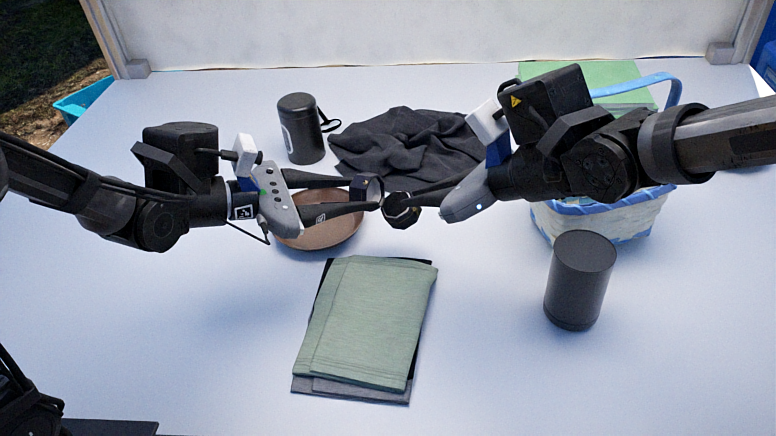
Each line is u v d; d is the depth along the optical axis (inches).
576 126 17.79
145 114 45.61
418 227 32.94
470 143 37.43
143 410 24.82
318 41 48.82
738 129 13.27
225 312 28.88
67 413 24.95
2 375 16.08
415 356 25.48
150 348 27.42
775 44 65.84
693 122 14.60
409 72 48.34
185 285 30.54
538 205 29.65
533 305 27.94
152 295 30.12
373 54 49.09
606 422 23.02
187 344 27.46
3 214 36.50
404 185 36.05
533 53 48.27
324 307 27.89
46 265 32.48
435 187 25.93
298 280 30.28
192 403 24.93
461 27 46.99
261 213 24.40
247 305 29.15
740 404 23.25
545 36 47.19
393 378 24.34
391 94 45.54
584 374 24.79
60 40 148.67
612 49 47.32
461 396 24.35
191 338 27.73
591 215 27.08
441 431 23.18
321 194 35.05
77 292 30.66
